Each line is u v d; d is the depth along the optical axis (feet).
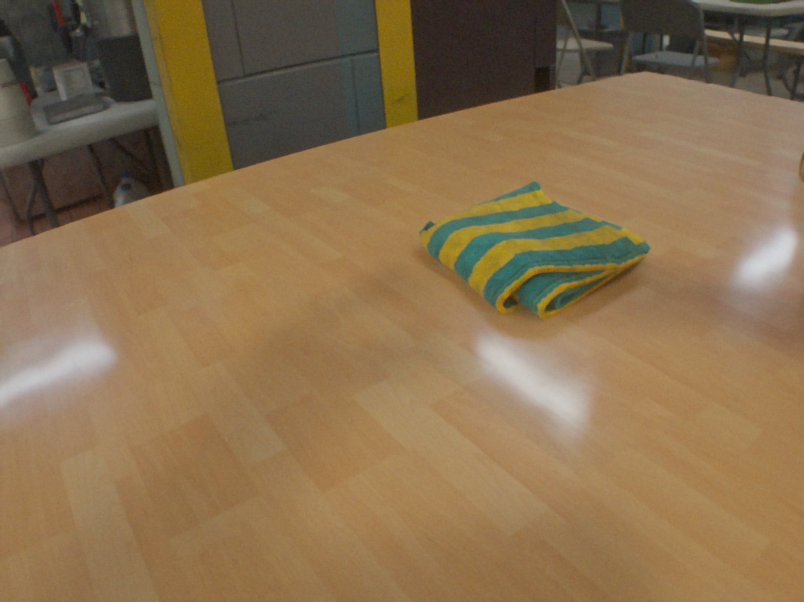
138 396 1.337
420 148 2.734
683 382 1.239
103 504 1.062
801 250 1.695
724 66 15.570
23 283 1.901
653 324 1.428
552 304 1.478
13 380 1.422
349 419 1.229
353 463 1.124
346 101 3.460
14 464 1.161
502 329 1.460
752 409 1.146
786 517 0.918
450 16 5.103
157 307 1.679
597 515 0.974
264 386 1.340
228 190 2.466
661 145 2.602
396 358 1.394
